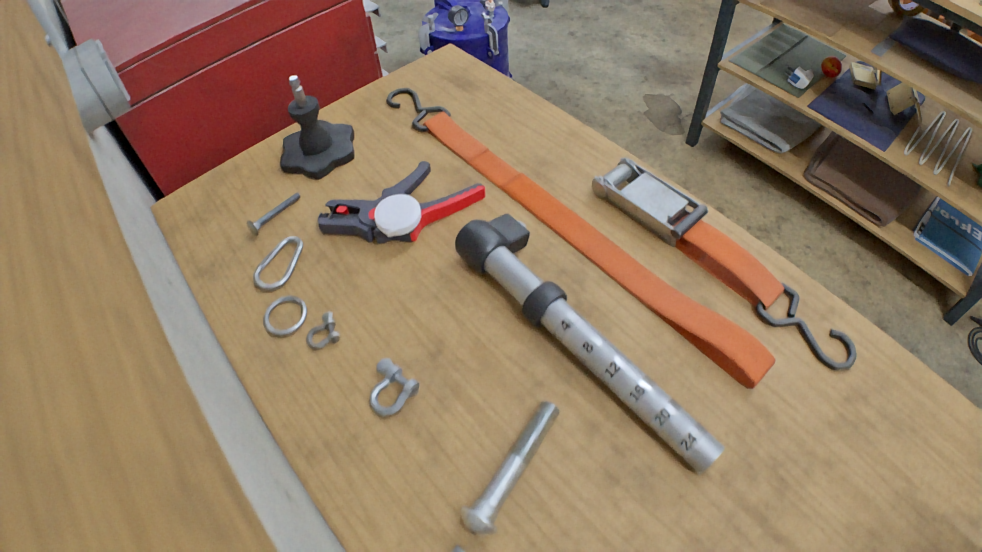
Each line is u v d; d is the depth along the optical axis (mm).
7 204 147
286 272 601
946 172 1269
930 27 1155
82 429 114
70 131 329
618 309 546
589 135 712
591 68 2245
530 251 601
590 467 451
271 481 351
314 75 895
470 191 638
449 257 605
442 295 574
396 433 485
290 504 356
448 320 555
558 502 435
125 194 537
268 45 806
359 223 618
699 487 430
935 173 1260
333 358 538
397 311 566
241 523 183
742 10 2508
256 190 699
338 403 507
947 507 383
